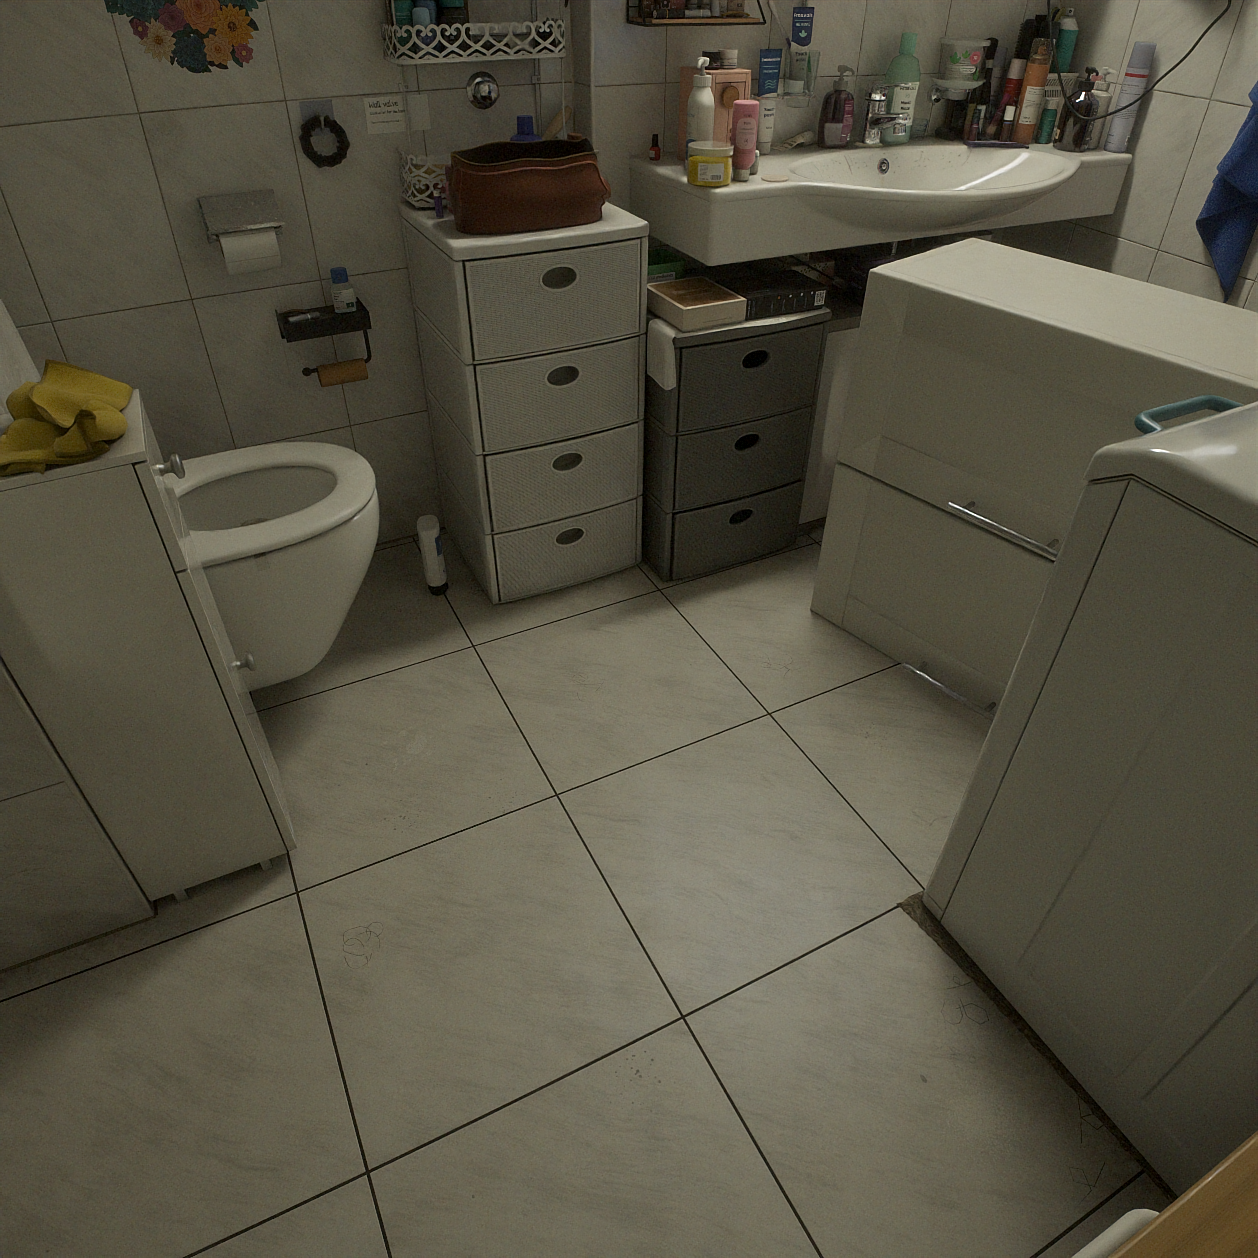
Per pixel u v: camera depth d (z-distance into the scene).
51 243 1.477
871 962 1.280
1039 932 1.125
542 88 1.710
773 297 1.698
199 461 1.547
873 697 1.732
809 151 1.874
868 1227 1.006
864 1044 1.182
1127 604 0.866
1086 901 1.034
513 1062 1.159
